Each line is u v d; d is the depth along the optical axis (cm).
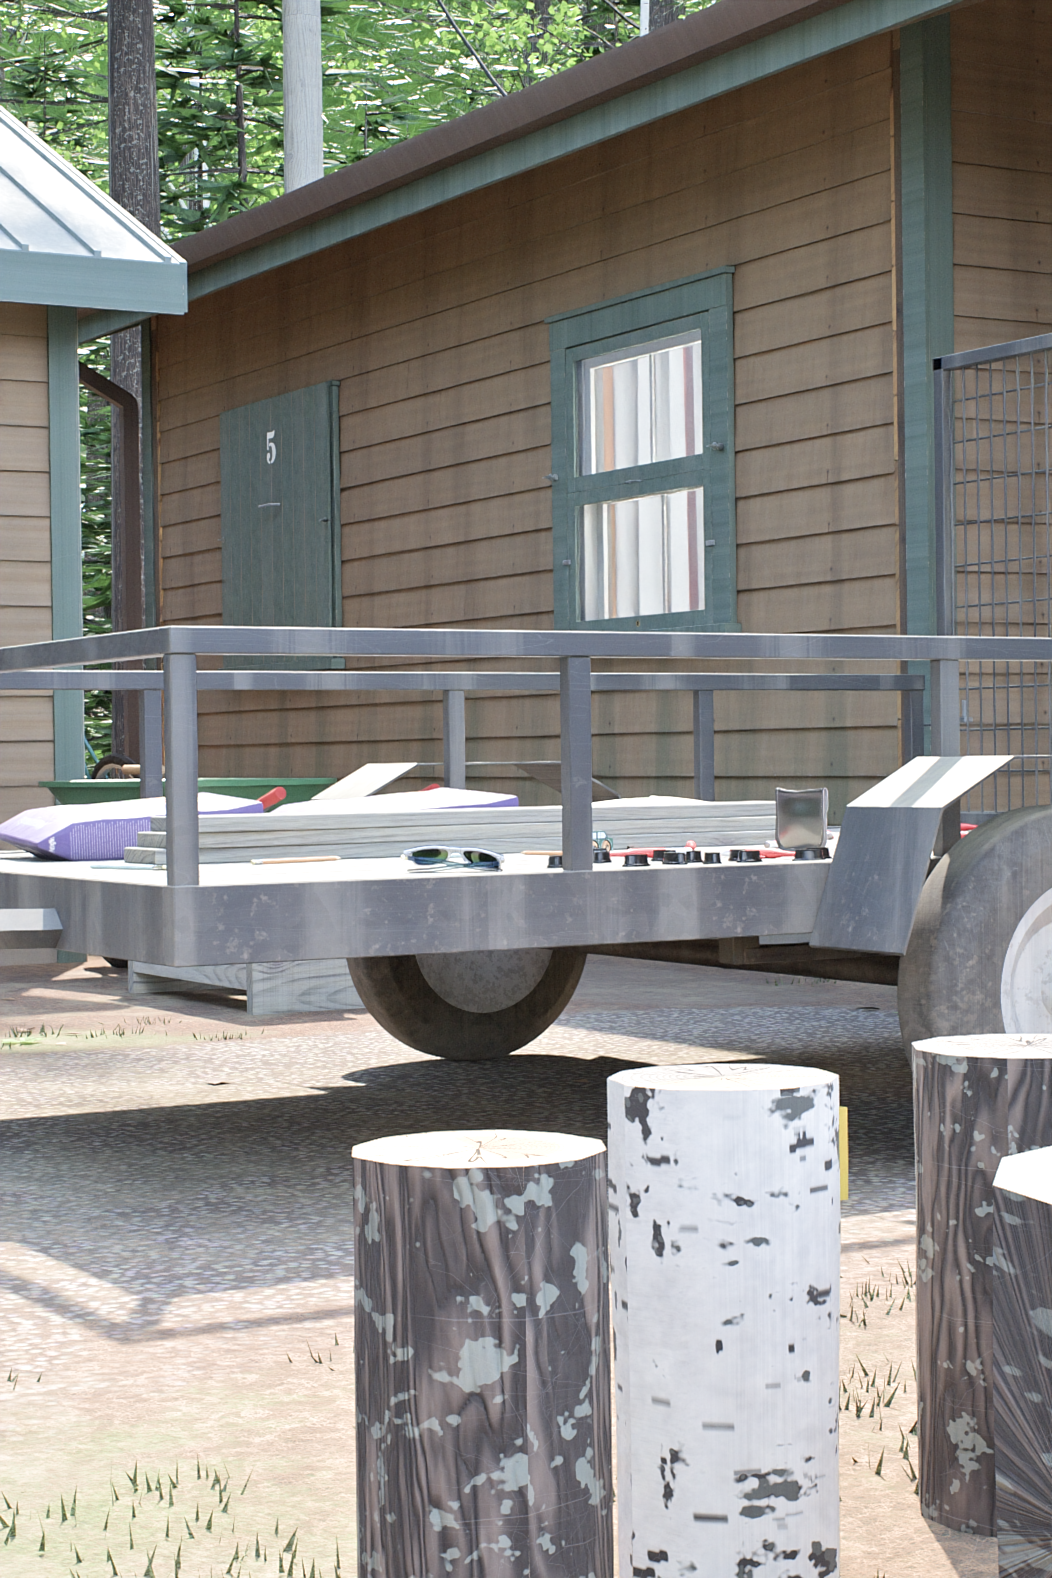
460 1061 556.7
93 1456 242.5
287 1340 290.1
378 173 906.6
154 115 1644.4
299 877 375.5
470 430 963.8
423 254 991.8
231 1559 210.5
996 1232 162.3
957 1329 215.2
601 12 2692.1
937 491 597.7
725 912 387.8
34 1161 424.1
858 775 769.2
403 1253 160.8
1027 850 392.4
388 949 360.8
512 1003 559.2
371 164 906.6
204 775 1173.0
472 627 965.2
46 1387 269.7
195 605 1178.9
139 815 455.6
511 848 460.4
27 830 458.0
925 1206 218.7
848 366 770.4
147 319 1216.3
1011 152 754.4
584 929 376.0
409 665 1007.8
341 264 1049.2
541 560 921.1
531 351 924.8
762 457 808.6
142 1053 580.7
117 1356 283.4
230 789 761.0
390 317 1014.5
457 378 970.1
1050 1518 156.3
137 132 1635.2
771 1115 194.9
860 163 763.9
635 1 2644.4
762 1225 194.8
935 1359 217.9
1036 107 758.8
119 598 1639.9
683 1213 195.1
